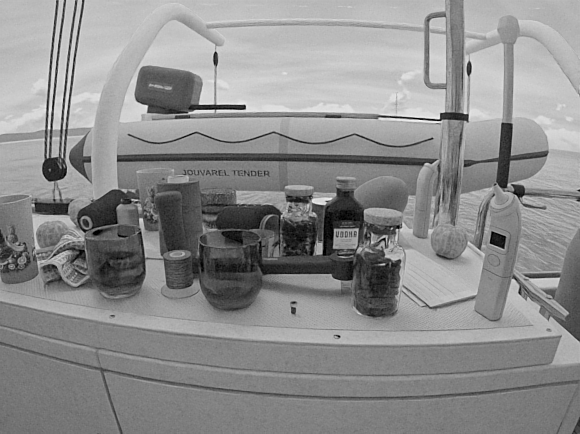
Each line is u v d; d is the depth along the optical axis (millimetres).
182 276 433
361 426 367
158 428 397
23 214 426
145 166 1760
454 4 657
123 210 646
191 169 1745
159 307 405
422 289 447
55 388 401
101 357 374
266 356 356
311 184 1766
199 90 2418
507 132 633
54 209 885
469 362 341
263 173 1728
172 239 485
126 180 1828
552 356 333
